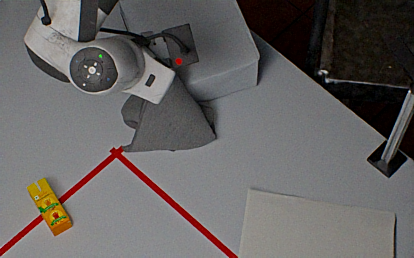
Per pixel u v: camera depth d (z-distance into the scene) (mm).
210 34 1887
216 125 1924
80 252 1797
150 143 1861
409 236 1813
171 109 1813
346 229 1807
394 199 1849
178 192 1855
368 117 2777
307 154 1894
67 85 1967
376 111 2787
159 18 1904
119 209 1838
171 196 1851
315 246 1788
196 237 1811
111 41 1370
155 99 1479
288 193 1854
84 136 1912
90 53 1326
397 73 2040
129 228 1820
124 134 1914
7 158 1889
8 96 1955
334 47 2071
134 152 1895
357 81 1940
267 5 2962
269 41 2900
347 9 2117
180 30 1499
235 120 1930
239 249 1783
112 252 1797
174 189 1858
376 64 2051
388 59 2056
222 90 1918
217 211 1836
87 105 1945
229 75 1864
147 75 1465
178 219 1829
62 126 1922
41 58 1380
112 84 1344
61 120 1929
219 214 1834
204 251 1798
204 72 1851
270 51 2007
